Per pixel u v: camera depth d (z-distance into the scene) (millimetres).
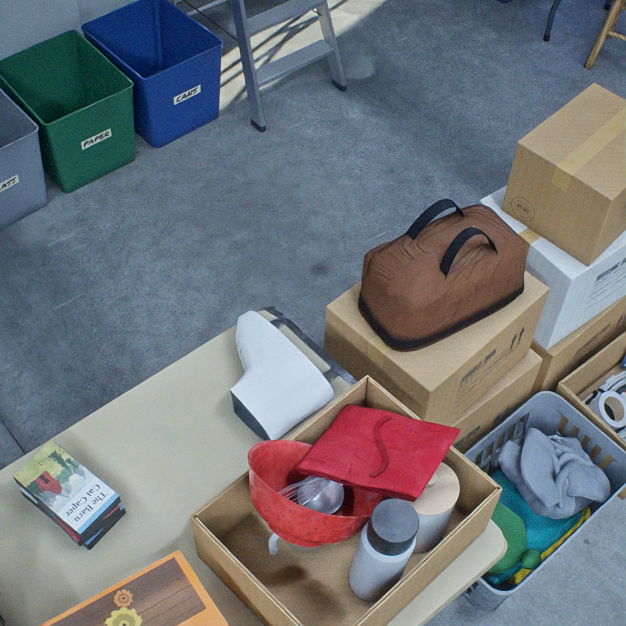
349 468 1612
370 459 1628
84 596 1662
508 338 2228
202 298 3062
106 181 3397
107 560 1709
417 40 3998
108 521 1724
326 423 1763
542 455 2313
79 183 3348
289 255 3189
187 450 1864
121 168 3442
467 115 3685
